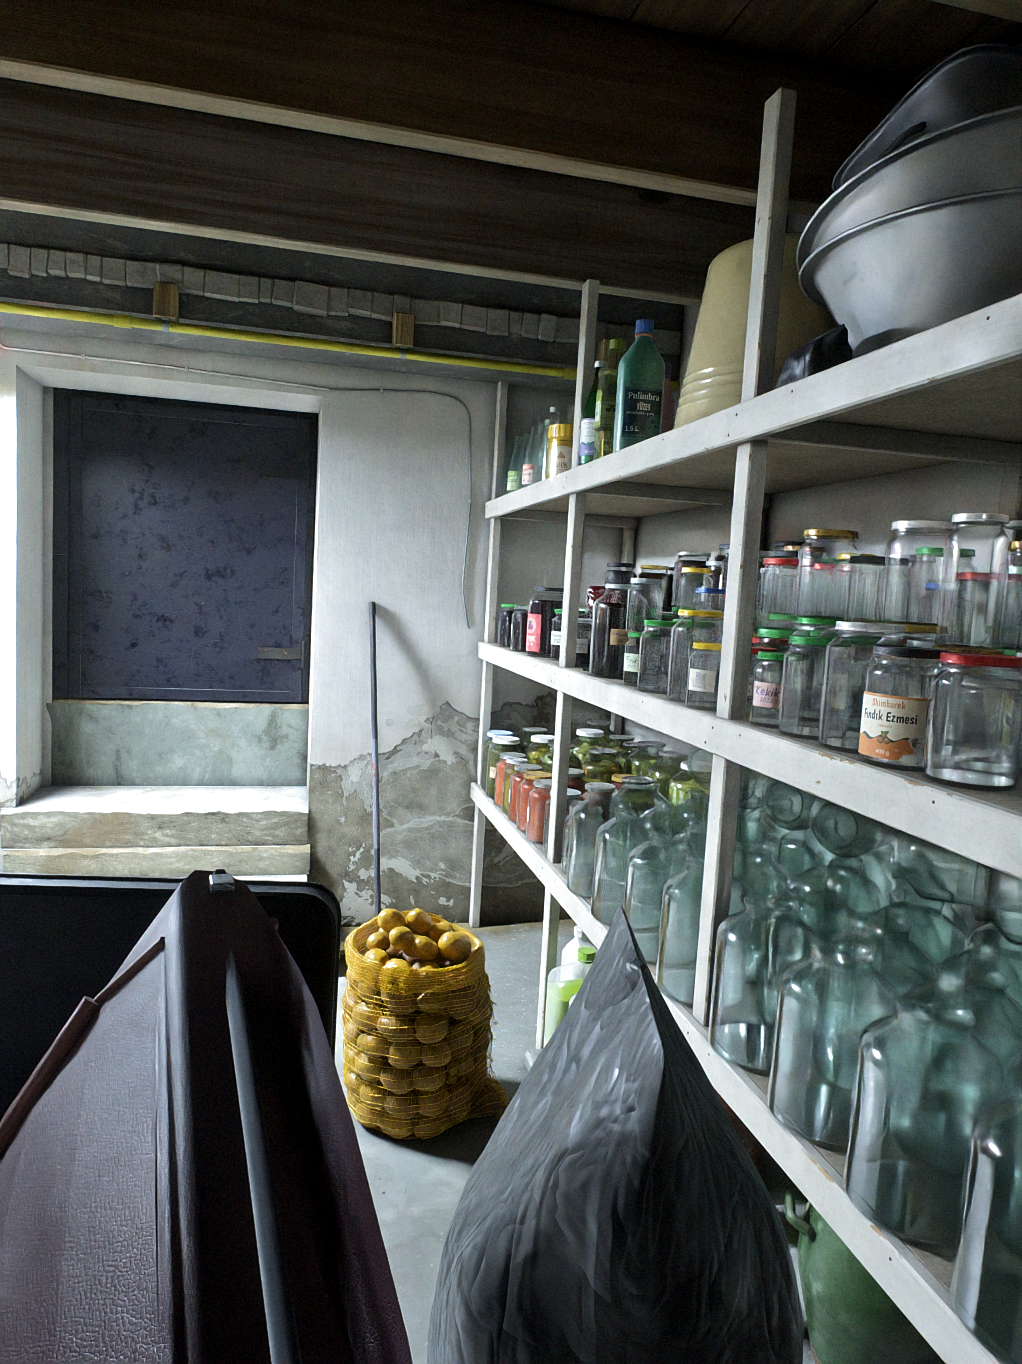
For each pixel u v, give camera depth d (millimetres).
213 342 2746
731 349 1581
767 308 1348
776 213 1335
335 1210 316
